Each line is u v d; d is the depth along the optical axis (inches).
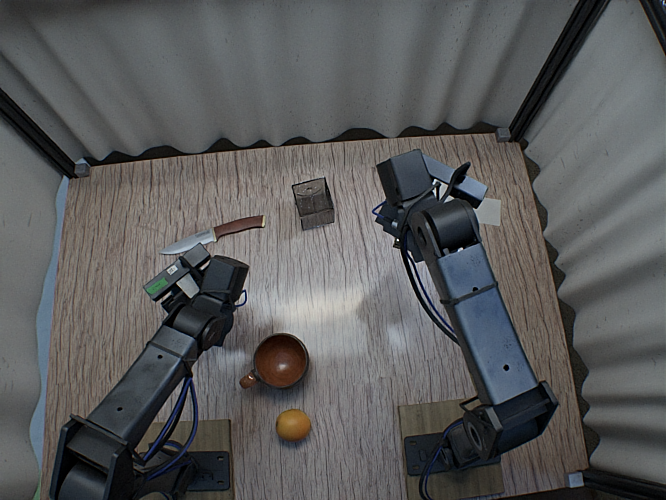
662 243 25.55
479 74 37.17
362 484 34.34
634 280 29.47
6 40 28.51
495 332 19.33
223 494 33.49
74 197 42.61
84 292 39.45
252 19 29.79
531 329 38.27
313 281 39.77
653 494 25.07
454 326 20.24
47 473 34.31
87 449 19.10
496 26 32.07
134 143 42.39
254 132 42.93
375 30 32.48
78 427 19.58
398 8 29.96
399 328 38.41
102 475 19.74
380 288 39.55
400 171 22.51
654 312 27.51
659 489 24.57
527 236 41.08
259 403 36.42
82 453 18.90
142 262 40.38
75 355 37.58
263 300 39.23
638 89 26.29
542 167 42.85
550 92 37.62
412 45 33.22
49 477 34.21
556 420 35.73
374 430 35.71
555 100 37.75
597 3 27.90
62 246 40.92
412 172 22.58
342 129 44.06
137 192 42.70
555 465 34.55
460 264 19.70
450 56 34.92
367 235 41.14
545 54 34.70
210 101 38.72
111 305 39.07
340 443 35.39
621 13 27.44
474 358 19.18
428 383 36.90
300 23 30.86
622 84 28.28
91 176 43.35
